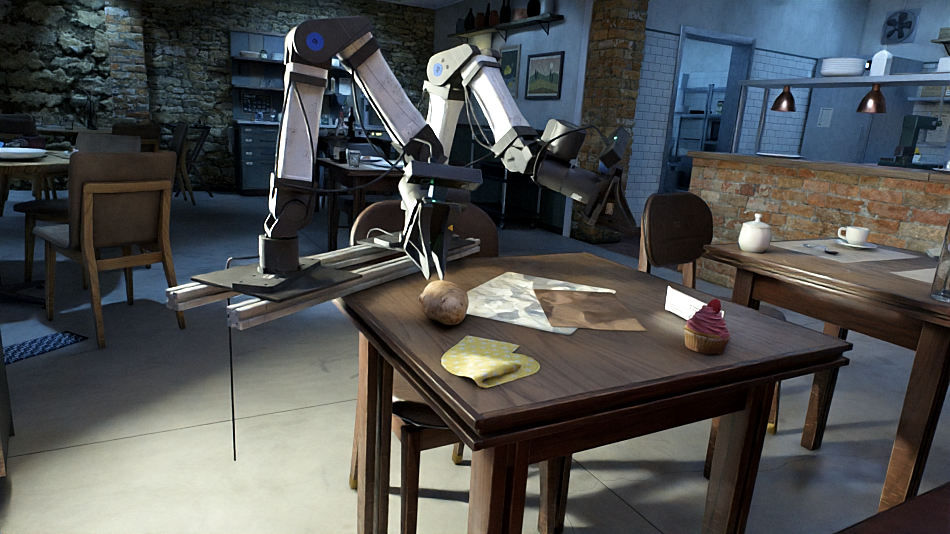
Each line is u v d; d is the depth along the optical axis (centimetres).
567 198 596.1
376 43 96.0
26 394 217.4
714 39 618.7
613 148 100.0
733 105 660.1
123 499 163.9
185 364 251.0
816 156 696.9
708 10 599.6
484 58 116.9
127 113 686.0
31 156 275.1
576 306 107.0
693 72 946.6
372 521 130.6
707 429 224.6
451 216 99.6
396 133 102.0
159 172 268.4
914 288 139.3
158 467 179.3
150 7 681.2
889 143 671.9
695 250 232.8
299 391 233.6
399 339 86.4
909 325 137.8
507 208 666.0
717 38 611.5
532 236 592.2
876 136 656.8
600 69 545.8
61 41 649.3
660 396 79.3
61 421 201.0
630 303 112.0
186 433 198.7
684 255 229.8
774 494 186.1
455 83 122.5
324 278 101.9
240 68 732.3
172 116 716.2
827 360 96.6
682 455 205.2
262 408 218.5
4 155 267.9
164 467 179.5
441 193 99.1
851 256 174.4
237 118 745.0
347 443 199.0
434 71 121.3
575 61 574.8
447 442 132.8
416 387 78.6
